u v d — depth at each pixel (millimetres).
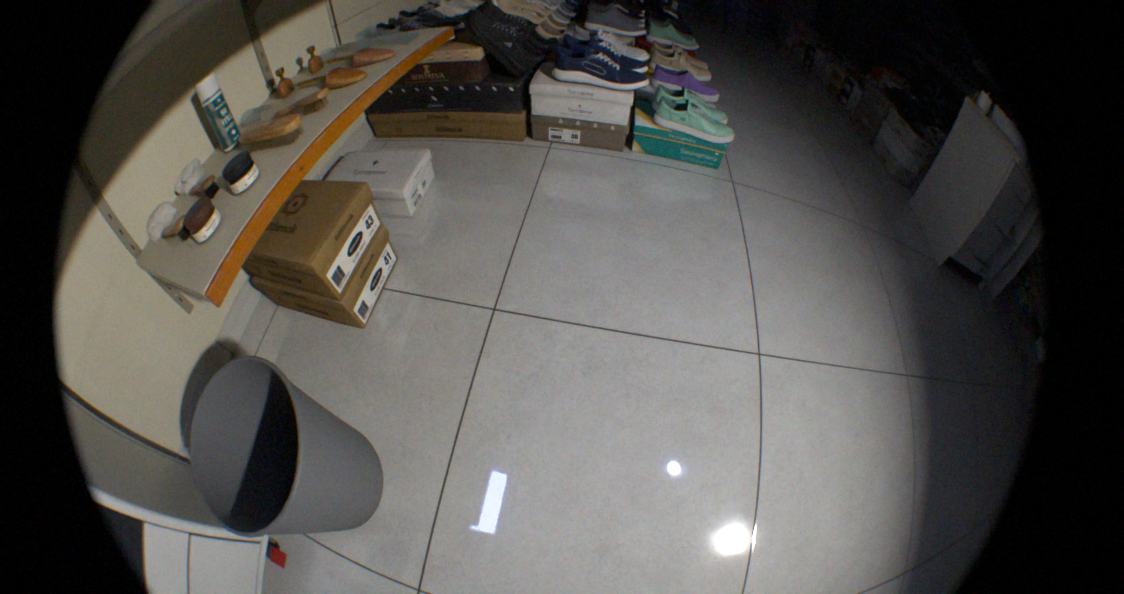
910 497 479
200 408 344
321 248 559
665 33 1407
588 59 854
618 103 926
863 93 1334
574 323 770
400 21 813
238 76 502
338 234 598
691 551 518
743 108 1352
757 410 659
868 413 627
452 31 764
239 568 310
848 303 799
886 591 349
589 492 588
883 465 548
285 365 698
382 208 908
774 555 489
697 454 619
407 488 580
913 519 440
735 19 2710
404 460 609
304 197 637
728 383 694
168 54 250
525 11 940
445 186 999
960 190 707
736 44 2024
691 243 891
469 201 963
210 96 372
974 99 439
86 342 199
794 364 710
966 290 845
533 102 979
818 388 675
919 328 749
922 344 717
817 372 696
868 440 591
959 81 1268
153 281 412
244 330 741
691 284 823
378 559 498
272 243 570
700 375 705
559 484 596
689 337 751
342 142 1029
